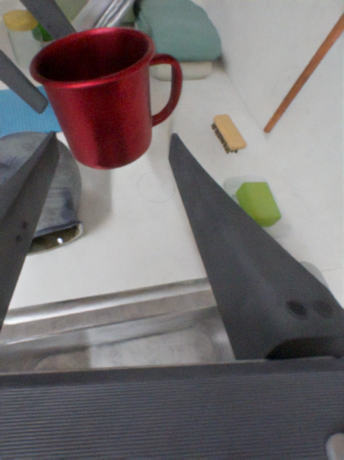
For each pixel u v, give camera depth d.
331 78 0.372
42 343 0.347
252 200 0.382
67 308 0.319
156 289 0.340
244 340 0.068
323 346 0.056
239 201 0.411
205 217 0.097
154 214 0.404
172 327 0.486
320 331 0.054
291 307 0.057
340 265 0.389
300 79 0.392
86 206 0.401
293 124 0.448
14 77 0.174
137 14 0.609
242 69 0.571
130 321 0.322
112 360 0.502
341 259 0.386
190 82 0.597
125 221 0.394
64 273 0.345
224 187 0.424
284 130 0.470
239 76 0.585
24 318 0.310
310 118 0.413
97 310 0.322
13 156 0.277
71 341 0.386
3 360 0.346
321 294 0.061
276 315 0.057
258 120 0.537
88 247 0.367
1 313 0.077
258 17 0.505
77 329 0.311
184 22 0.547
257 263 0.068
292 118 0.449
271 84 0.489
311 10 0.391
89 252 0.363
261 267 0.067
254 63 0.530
